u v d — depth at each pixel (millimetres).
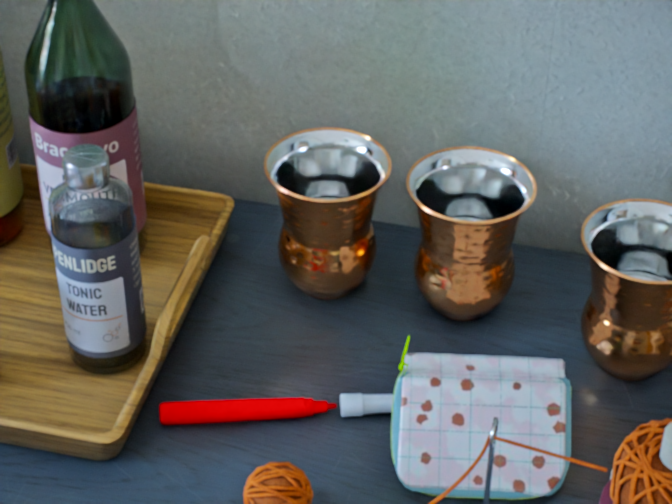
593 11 1002
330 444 941
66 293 941
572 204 1107
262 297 1056
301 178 1043
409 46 1057
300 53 1085
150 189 1113
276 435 947
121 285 935
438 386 912
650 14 993
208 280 1070
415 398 911
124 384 974
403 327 1031
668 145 1053
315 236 1003
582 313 986
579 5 1002
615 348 957
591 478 919
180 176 1189
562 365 928
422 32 1047
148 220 1116
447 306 1013
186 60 1116
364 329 1029
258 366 998
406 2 1035
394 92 1085
